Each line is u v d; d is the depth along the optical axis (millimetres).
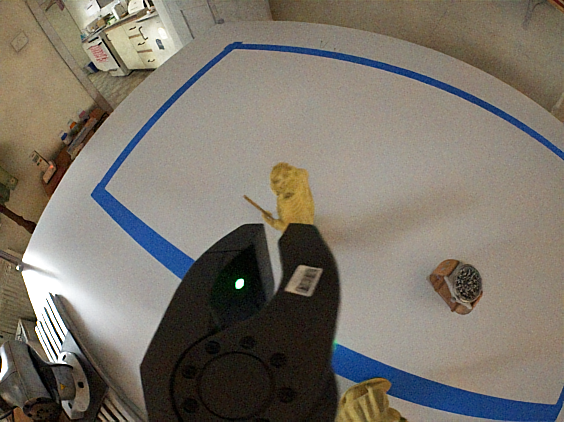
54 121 905
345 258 286
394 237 285
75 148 927
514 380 152
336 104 401
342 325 252
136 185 402
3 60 397
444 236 271
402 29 884
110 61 2416
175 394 56
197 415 50
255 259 130
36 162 827
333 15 1018
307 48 509
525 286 207
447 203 289
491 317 208
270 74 475
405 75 417
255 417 50
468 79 395
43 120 831
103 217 387
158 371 62
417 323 234
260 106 429
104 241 362
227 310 109
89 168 469
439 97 378
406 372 210
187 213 353
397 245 280
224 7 1091
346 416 156
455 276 198
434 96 380
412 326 234
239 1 1023
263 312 83
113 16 1790
